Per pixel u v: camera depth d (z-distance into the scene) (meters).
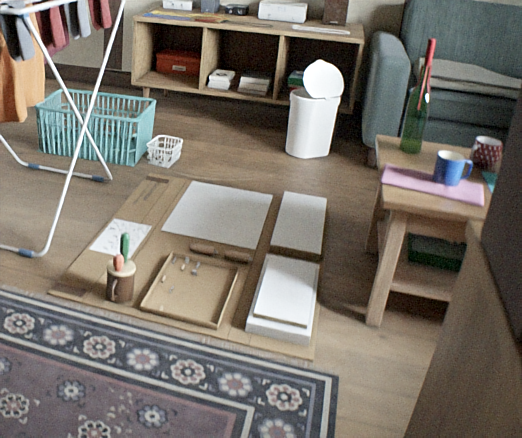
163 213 2.453
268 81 3.363
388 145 2.005
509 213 0.628
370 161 2.980
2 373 1.553
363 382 1.542
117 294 1.850
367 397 1.489
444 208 1.549
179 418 1.420
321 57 3.671
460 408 0.671
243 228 2.340
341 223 2.408
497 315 0.593
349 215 2.477
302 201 2.503
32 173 2.818
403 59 2.725
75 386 1.517
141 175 2.827
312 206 2.460
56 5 1.958
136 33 3.492
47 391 1.497
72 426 1.389
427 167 1.824
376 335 1.730
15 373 1.555
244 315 1.817
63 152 3.026
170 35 4.002
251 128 3.512
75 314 1.806
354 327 1.768
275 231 2.253
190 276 2.014
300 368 1.589
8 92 2.060
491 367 0.598
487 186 1.691
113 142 3.220
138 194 2.618
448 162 1.625
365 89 3.270
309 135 3.019
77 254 2.148
